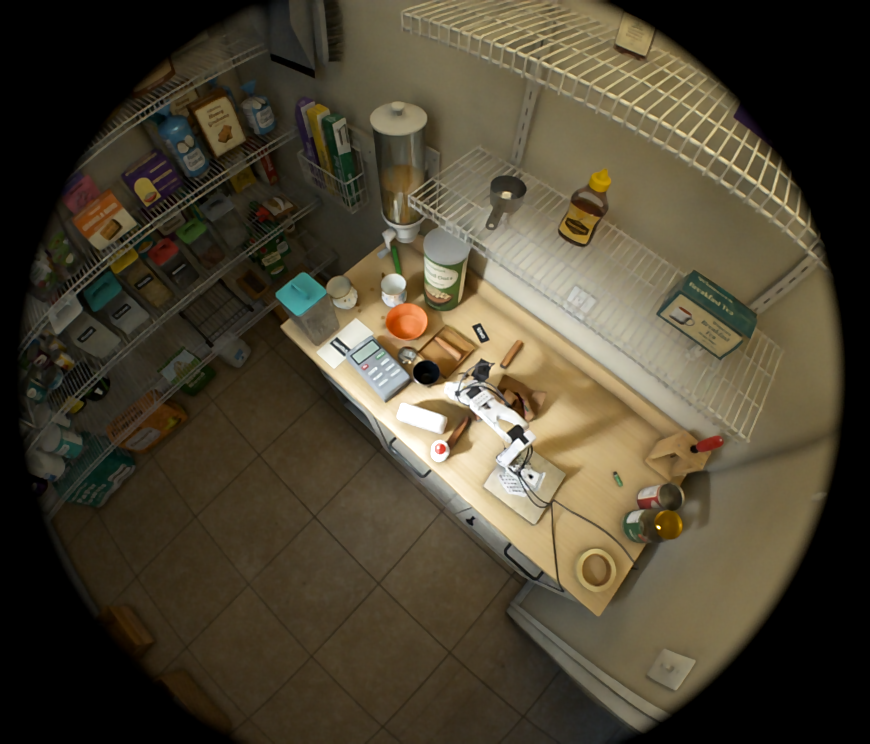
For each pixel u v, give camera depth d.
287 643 1.554
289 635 1.569
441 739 1.404
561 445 1.016
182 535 1.725
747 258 0.552
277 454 1.902
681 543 0.888
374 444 1.932
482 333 1.153
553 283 0.949
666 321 0.597
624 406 1.064
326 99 1.026
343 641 1.568
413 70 0.750
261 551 1.713
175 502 1.787
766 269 0.537
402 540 1.750
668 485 0.895
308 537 1.746
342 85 0.935
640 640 0.743
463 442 1.016
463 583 1.678
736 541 0.703
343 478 1.861
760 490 0.742
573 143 0.638
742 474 0.851
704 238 0.587
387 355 1.071
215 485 1.830
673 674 0.568
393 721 1.434
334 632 1.584
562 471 0.973
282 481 1.851
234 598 1.624
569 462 0.998
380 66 0.799
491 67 0.629
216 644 1.533
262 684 1.475
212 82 1.133
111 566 1.638
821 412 0.605
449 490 1.197
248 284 1.791
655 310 0.776
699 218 0.570
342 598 1.642
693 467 0.871
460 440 1.018
